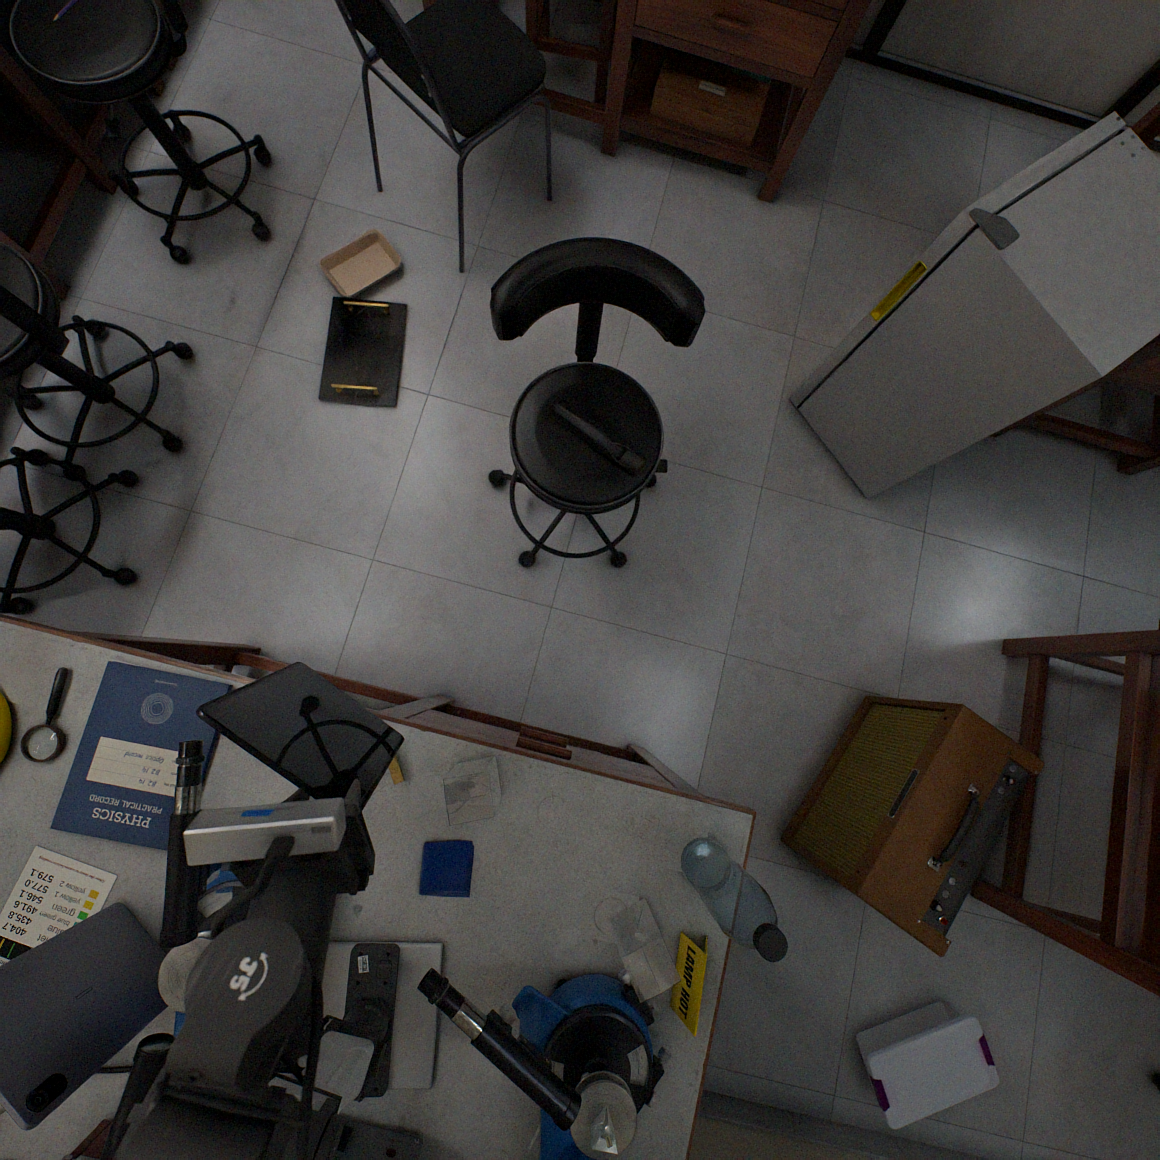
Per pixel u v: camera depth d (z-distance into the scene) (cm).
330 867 41.6
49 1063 62.4
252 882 41.4
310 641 177.0
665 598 187.6
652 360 200.8
